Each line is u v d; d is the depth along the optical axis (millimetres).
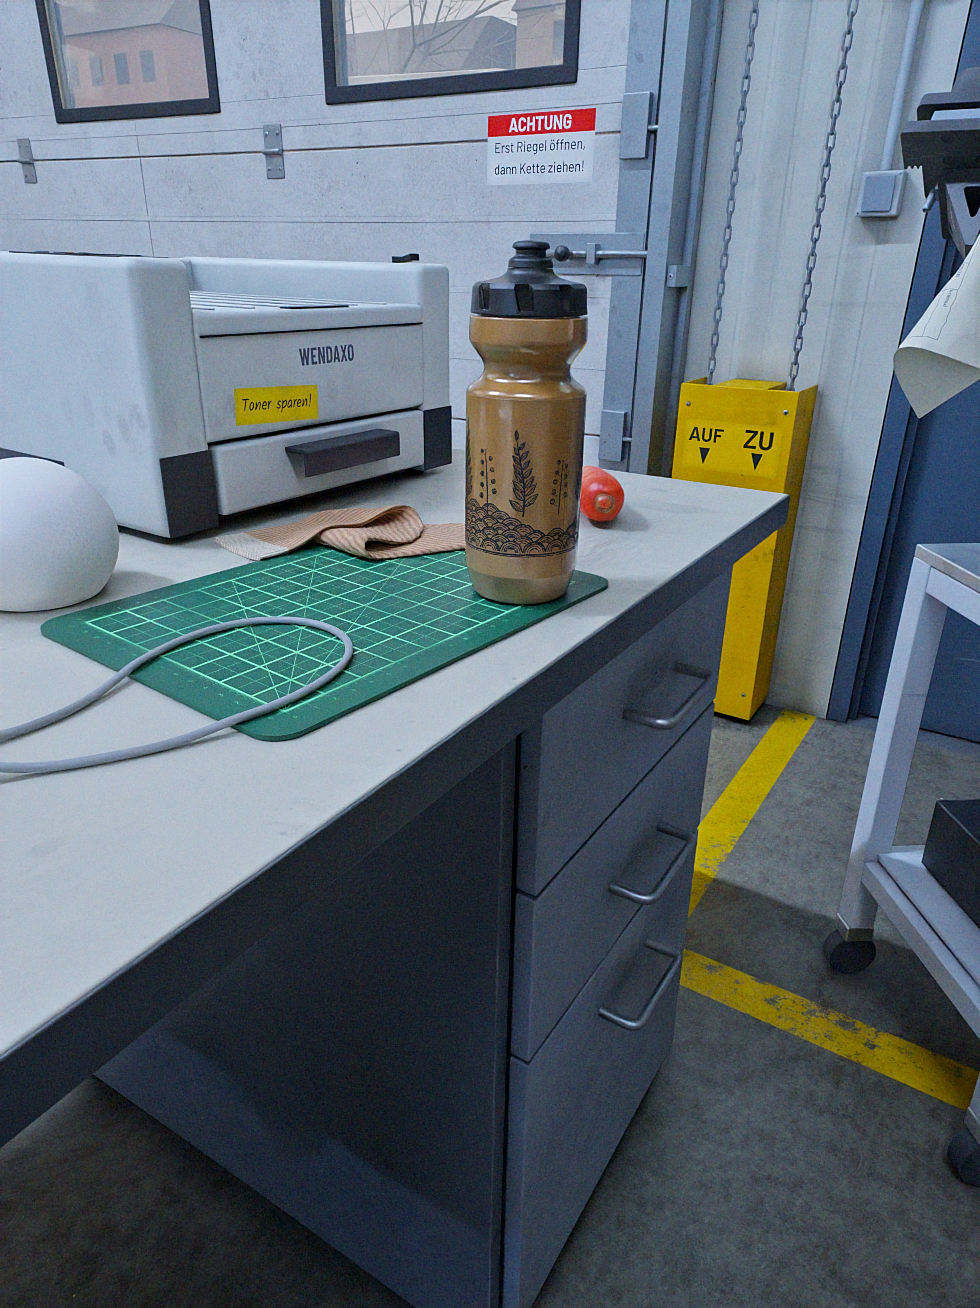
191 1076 977
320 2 2080
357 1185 864
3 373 722
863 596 1947
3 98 2745
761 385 1827
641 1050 1007
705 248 1887
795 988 1307
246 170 2352
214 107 2334
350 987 765
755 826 1678
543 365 514
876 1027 1245
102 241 2724
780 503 848
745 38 1731
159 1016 296
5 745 404
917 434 1835
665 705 800
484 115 1964
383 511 703
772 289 1845
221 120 2343
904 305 1730
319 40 2119
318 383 762
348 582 605
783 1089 1149
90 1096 1125
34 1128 1085
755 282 1856
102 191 2654
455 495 850
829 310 1801
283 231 2353
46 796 366
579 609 574
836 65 1668
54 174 2737
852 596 1959
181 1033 958
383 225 2187
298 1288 923
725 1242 972
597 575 627
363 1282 929
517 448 522
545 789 612
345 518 710
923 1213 1009
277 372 722
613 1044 903
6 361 715
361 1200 869
